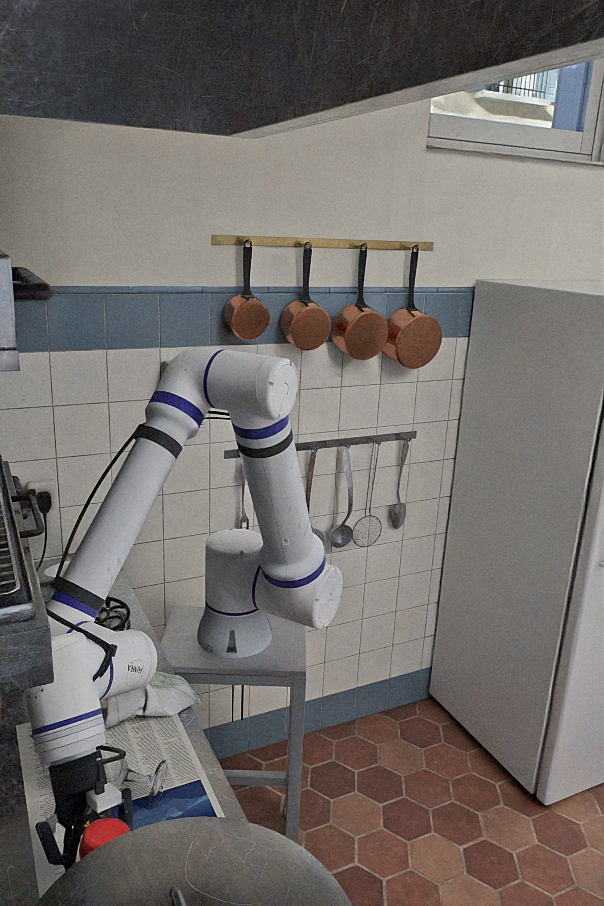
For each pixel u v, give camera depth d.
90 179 1.799
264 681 1.770
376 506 2.506
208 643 1.816
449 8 0.781
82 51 1.161
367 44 0.933
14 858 1.082
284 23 1.142
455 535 2.630
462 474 2.558
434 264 2.322
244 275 2.011
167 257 1.940
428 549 2.676
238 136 1.301
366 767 2.529
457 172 2.258
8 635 0.757
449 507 2.660
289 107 1.072
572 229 2.532
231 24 1.248
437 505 2.631
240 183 1.968
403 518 2.523
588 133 2.615
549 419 2.150
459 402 2.532
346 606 2.582
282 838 0.771
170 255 1.942
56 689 1.011
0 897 1.019
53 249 1.810
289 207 2.050
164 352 2.010
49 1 1.121
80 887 0.700
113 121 1.211
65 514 2.022
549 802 2.331
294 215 2.064
